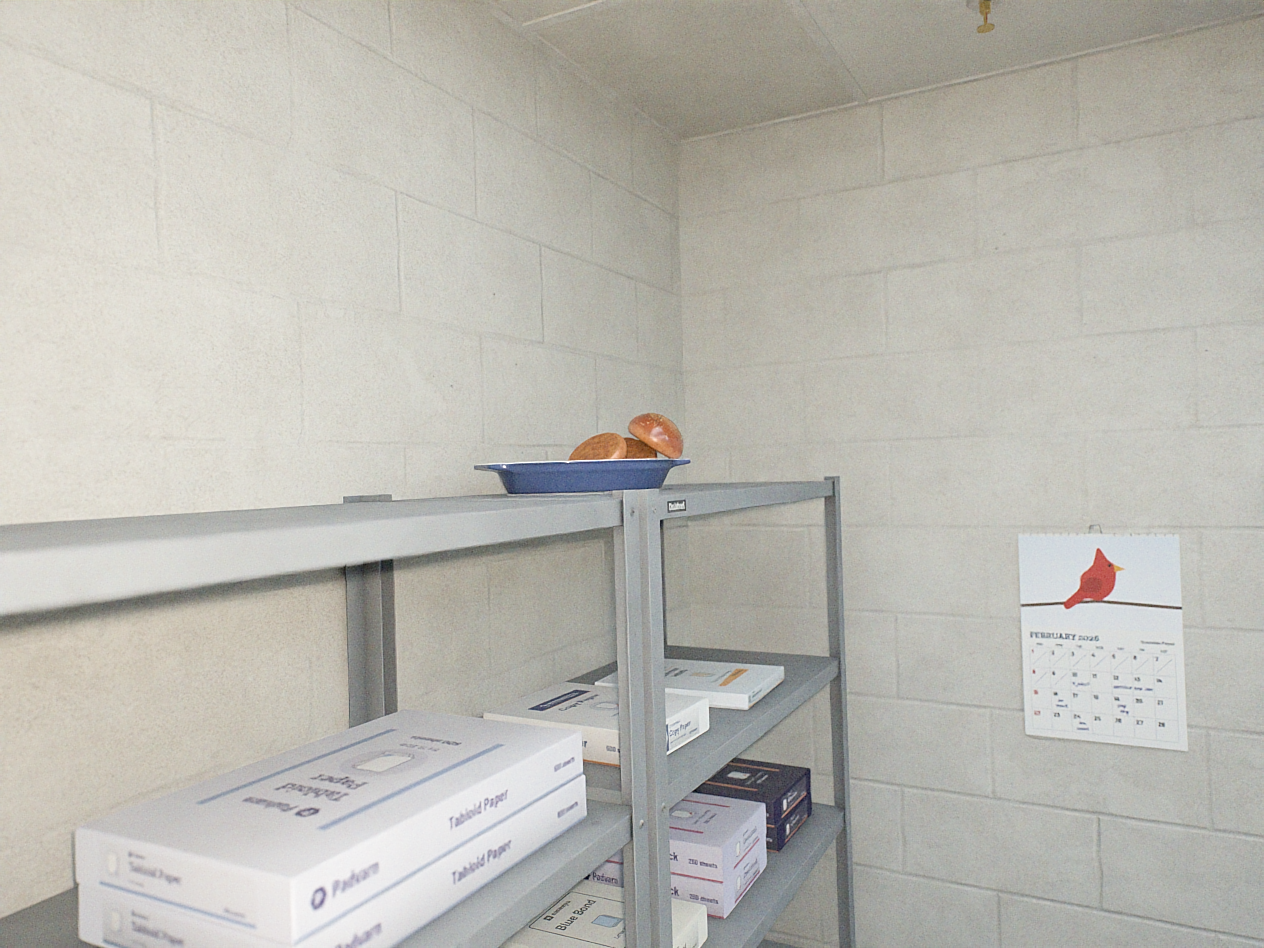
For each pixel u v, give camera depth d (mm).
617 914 1408
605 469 1412
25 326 949
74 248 996
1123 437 1925
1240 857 1844
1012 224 2018
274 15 1243
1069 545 1968
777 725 2287
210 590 1129
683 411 2383
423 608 1471
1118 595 1926
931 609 2109
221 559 608
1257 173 1814
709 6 1688
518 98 1749
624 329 2105
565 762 1061
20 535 682
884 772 2165
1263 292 1811
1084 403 1957
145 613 1055
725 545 2344
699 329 2369
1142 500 1910
